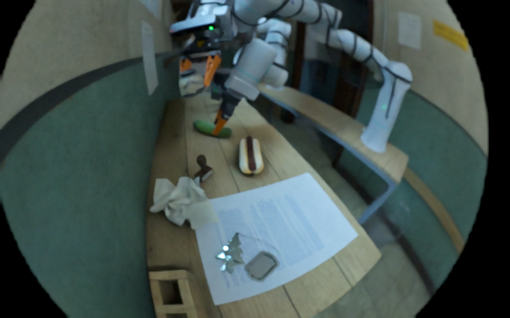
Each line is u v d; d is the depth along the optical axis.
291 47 1.906
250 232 0.283
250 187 0.388
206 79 0.323
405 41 0.500
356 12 1.733
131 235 0.195
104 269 0.086
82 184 0.113
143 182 0.339
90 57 0.133
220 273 0.206
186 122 0.674
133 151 0.314
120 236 0.160
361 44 0.439
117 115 0.246
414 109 0.614
